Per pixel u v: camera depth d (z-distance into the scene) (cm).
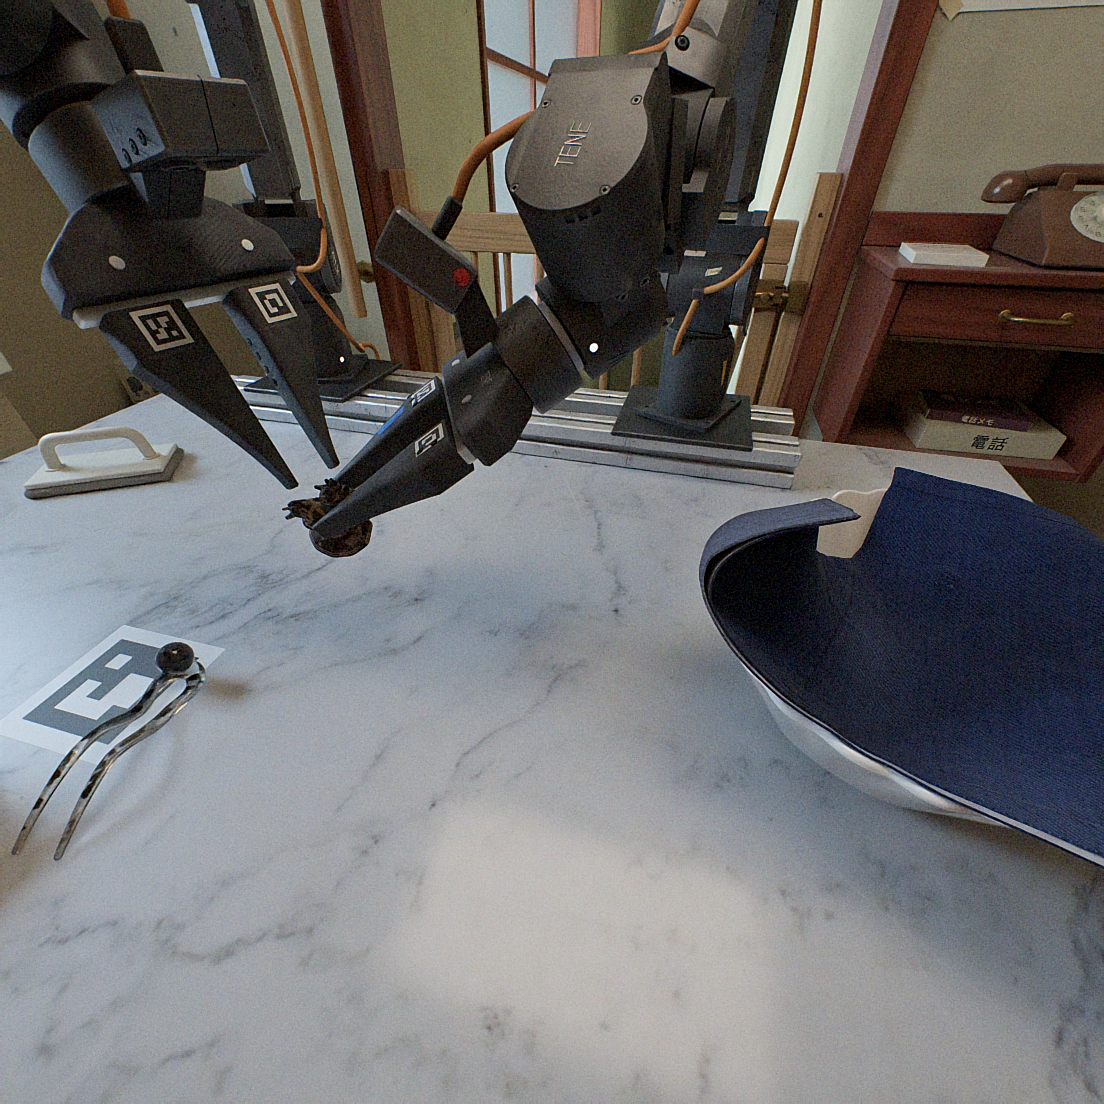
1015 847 24.6
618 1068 18.6
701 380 49.5
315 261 54.5
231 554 42.6
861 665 28.0
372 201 102.1
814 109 123.9
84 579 40.0
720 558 23.5
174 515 47.2
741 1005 20.0
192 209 23.6
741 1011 19.8
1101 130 73.5
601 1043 19.1
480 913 22.4
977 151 77.9
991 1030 19.4
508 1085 18.2
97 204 22.2
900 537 34.8
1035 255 70.0
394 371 66.8
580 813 25.8
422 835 25.0
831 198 87.9
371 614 37.0
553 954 21.2
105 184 21.9
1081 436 82.2
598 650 34.3
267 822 25.4
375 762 28.0
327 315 58.4
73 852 24.3
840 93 98.1
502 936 21.7
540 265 107.0
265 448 27.1
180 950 21.3
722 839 24.8
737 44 26.8
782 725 25.5
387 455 31.7
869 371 79.7
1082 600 28.2
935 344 93.6
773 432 55.4
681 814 25.8
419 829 25.2
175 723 29.9
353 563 41.6
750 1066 18.6
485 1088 18.2
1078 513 105.9
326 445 29.7
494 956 21.2
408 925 22.0
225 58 44.6
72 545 43.5
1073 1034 19.3
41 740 29.0
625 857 24.2
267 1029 19.4
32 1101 17.9
